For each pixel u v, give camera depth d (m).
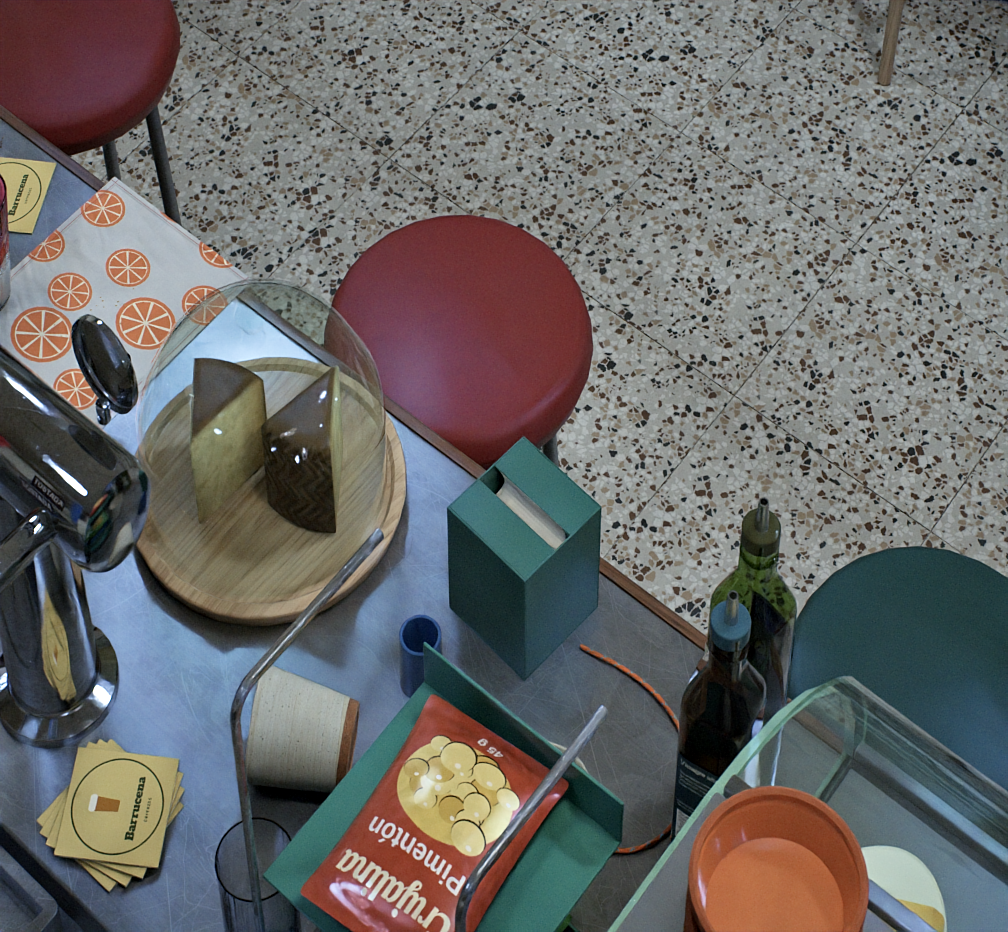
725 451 3.628
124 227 2.328
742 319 3.805
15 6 3.074
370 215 3.964
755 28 4.269
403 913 1.569
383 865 1.586
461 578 1.986
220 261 2.297
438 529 2.084
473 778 1.627
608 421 3.668
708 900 1.423
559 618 1.979
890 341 3.773
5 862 1.876
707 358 3.751
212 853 1.875
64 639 1.892
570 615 1.993
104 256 2.303
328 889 1.590
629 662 1.991
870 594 2.453
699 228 3.939
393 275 2.753
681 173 4.025
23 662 1.899
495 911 1.605
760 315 3.811
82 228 2.328
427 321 2.701
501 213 3.965
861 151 4.058
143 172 4.037
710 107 4.132
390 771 1.642
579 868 1.626
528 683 1.979
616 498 3.570
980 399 3.693
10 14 3.064
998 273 3.870
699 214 3.960
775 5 4.310
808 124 4.103
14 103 2.956
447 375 2.651
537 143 4.075
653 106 4.134
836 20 4.283
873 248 3.907
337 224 3.951
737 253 3.901
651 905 1.496
